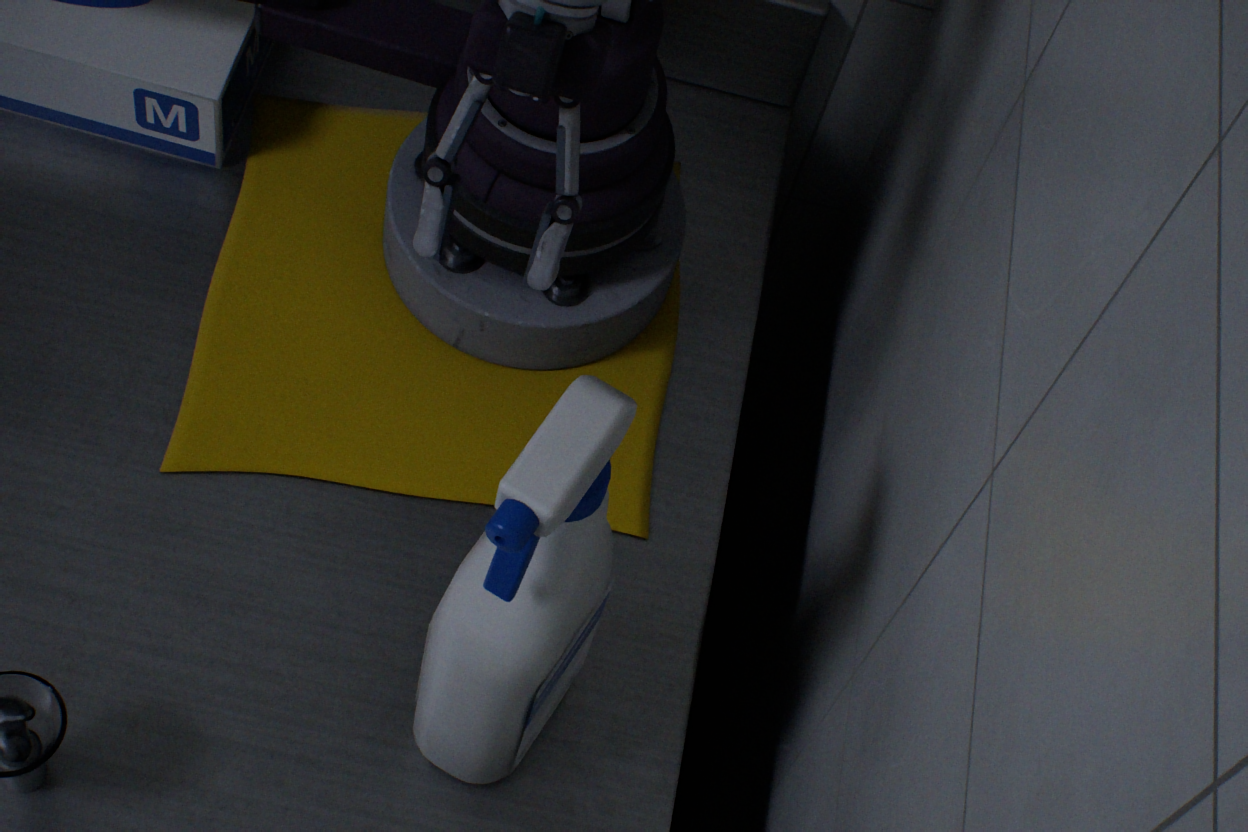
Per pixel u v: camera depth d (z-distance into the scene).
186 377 1.012
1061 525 0.605
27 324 1.011
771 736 1.067
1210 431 0.493
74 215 1.052
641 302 1.033
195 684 0.925
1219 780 0.433
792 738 0.999
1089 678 0.542
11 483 0.963
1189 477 0.500
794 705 1.017
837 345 1.172
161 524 0.966
